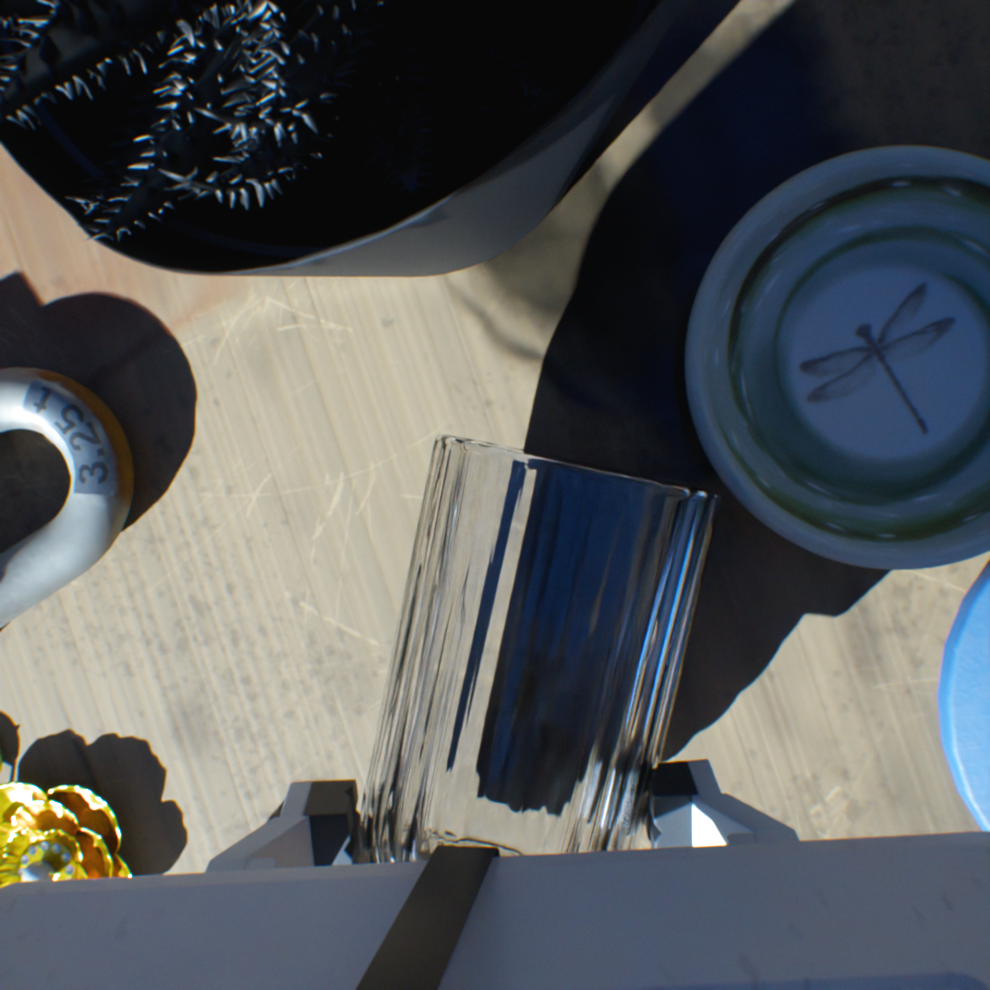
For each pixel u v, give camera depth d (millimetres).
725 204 286
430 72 179
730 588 288
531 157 131
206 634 303
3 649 309
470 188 125
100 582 306
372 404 297
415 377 295
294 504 299
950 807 284
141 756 306
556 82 199
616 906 193
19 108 138
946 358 272
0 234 306
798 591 286
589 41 198
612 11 199
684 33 285
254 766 303
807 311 275
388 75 173
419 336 295
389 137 164
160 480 303
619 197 288
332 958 184
